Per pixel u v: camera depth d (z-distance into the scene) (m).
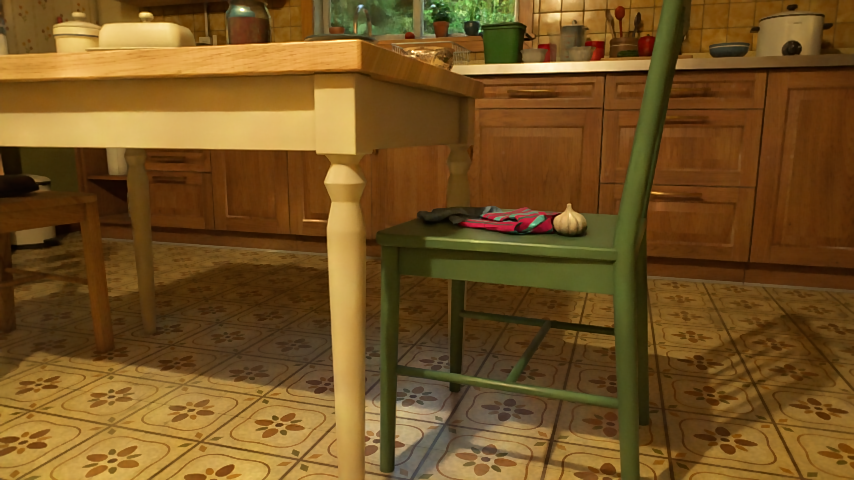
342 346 0.935
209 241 3.339
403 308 2.205
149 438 1.269
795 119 2.344
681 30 0.963
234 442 1.254
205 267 2.853
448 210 1.208
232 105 0.939
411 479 1.123
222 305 2.235
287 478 1.125
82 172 3.471
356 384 0.951
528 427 1.321
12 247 3.261
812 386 1.540
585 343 1.847
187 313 2.136
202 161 3.196
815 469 1.161
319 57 0.840
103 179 3.588
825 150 2.330
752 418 1.367
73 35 1.117
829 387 1.534
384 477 1.129
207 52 0.891
